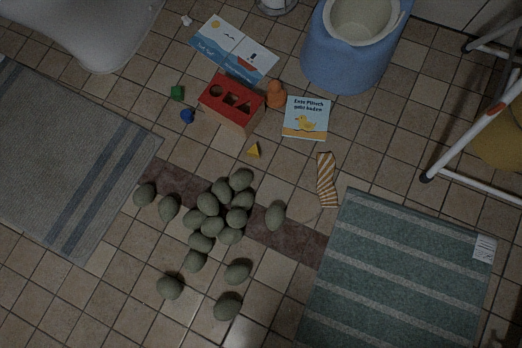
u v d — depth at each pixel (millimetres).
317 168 875
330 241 825
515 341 747
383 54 775
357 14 891
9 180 936
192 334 805
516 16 819
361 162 872
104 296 843
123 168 917
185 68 983
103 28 857
